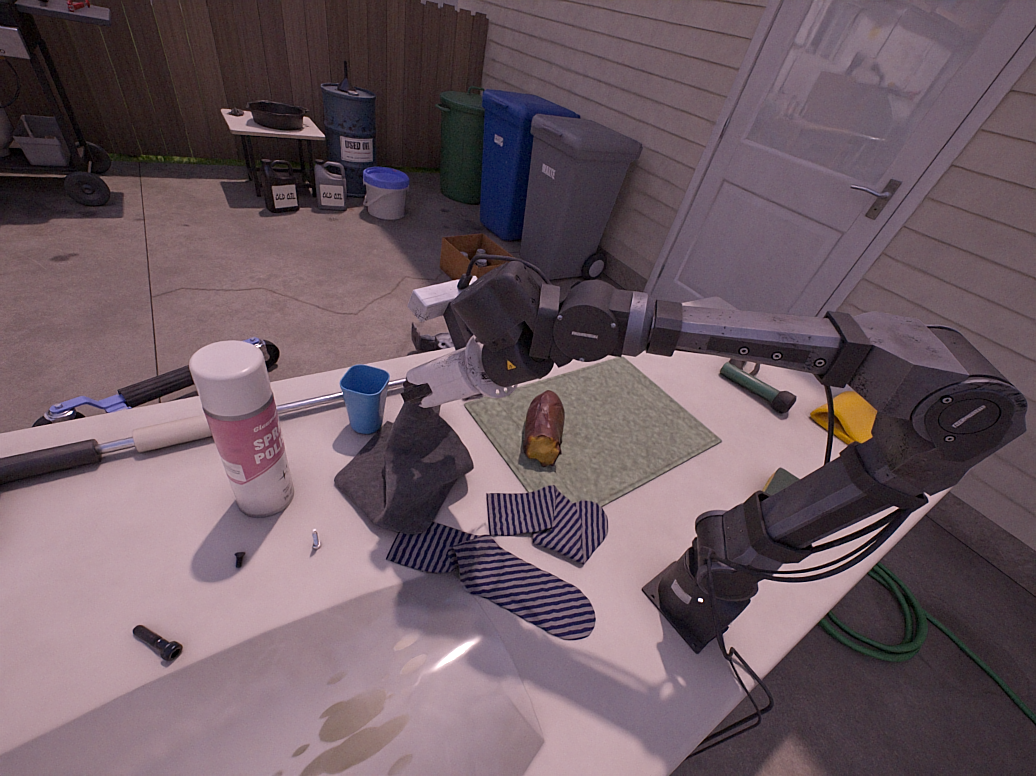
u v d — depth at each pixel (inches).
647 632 22.05
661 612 22.89
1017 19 56.84
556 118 97.99
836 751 46.00
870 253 73.45
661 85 98.65
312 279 93.44
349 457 26.41
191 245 94.10
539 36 126.38
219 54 116.44
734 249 92.89
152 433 23.68
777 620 23.93
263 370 18.07
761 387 39.05
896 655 53.85
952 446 12.80
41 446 23.25
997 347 64.44
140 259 86.72
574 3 113.96
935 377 11.87
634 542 25.83
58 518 20.76
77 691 16.44
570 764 17.56
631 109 106.27
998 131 59.89
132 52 108.59
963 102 61.95
